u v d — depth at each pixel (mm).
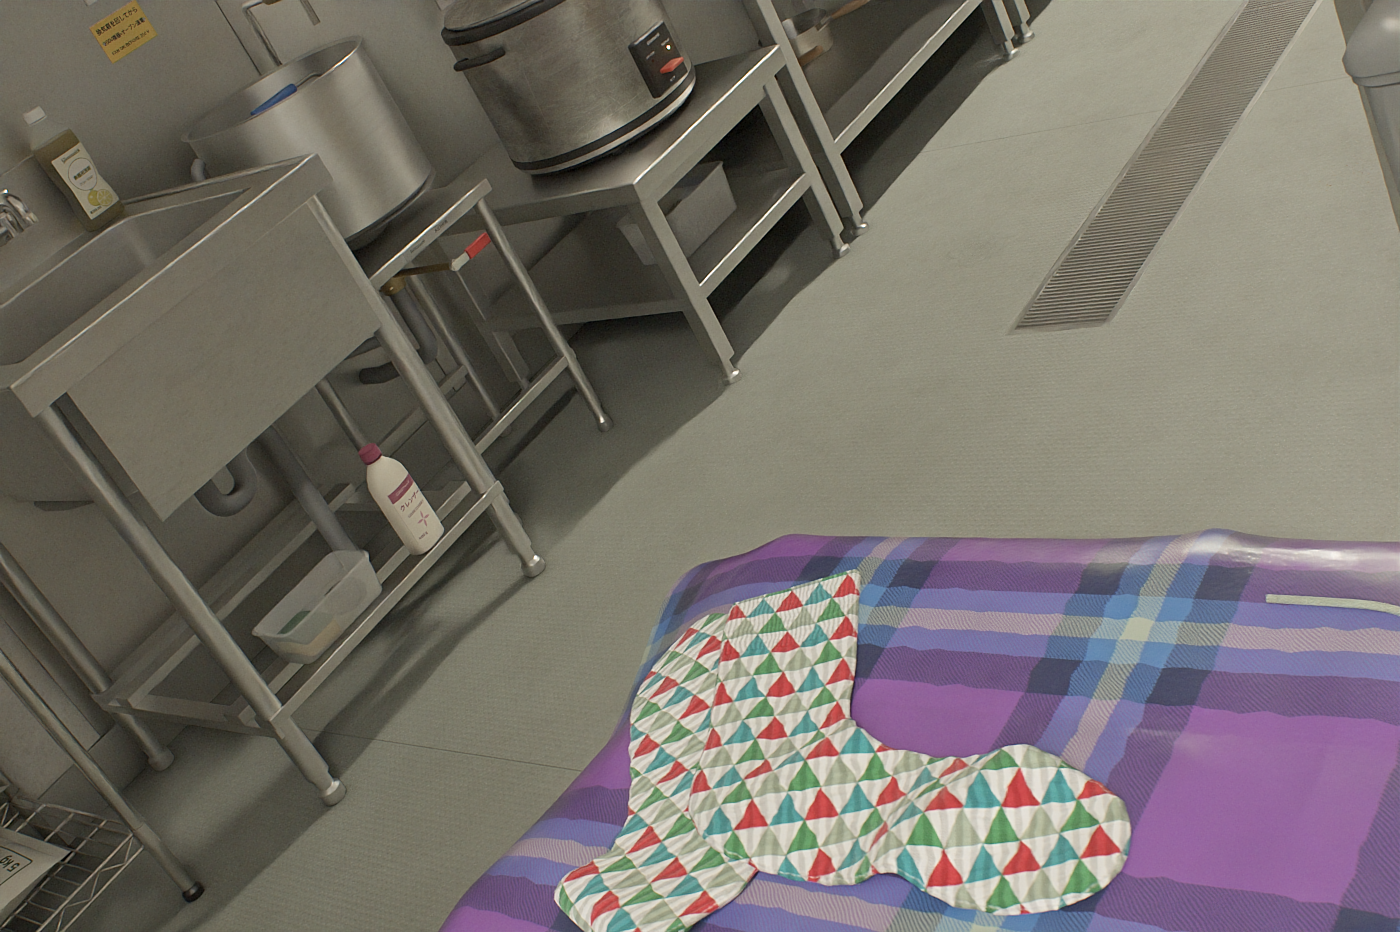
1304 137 2913
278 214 2443
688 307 3049
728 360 3118
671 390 3224
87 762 2361
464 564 3003
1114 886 590
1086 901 590
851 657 764
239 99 2980
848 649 768
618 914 668
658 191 2985
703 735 763
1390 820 560
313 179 2490
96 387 2231
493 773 2406
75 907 2621
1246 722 627
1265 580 681
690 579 928
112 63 2893
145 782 2861
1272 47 3293
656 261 3018
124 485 2366
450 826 2345
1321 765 592
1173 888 578
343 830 2459
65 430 2217
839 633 780
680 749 761
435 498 2830
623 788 763
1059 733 667
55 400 2292
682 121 3057
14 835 2515
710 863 683
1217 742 625
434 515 2686
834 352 3042
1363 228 2574
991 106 3711
